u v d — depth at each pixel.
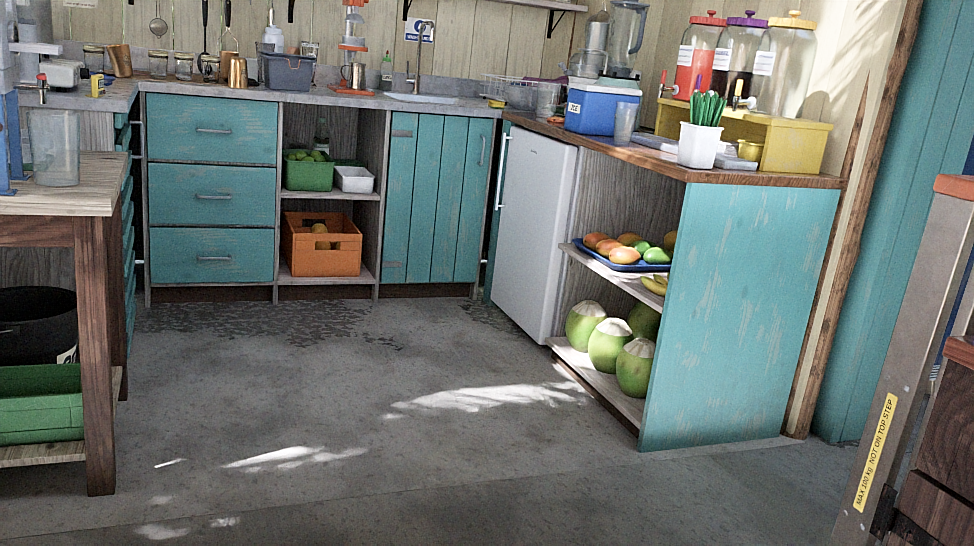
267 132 2.992
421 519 1.925
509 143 3.281
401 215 3.305
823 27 2.424
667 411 2.358
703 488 2.217
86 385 1.771
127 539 1.731
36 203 1.595
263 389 2.497
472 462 2.209
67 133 2.154
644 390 2.515
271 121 2.984
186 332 2.866
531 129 3.222
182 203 2.960
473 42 3.800
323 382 2.594
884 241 2.374
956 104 2.295
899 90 2.319
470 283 3.614
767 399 2.504
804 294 2.413
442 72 3.791
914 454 1.116
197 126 2.892
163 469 2.004
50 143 2.007
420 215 3.337
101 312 1.731
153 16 3.257
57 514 1.784
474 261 3.507
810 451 2.513
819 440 2.597
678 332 2.272
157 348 2.704
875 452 1.148
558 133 2.800
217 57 2.919
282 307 3.225
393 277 3.384
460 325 3.256
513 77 3.854
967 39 2.227
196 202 2.978
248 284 3.177
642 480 2.222
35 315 2.183
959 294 2.893
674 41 3.153
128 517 1.802
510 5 3.809
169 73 3.157
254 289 3.243
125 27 3.232
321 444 2.211
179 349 2.717
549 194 2.929
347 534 1.836
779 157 2.264
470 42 3.794
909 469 1.124
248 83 3.007
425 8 3.659
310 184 3.191
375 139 3.343
